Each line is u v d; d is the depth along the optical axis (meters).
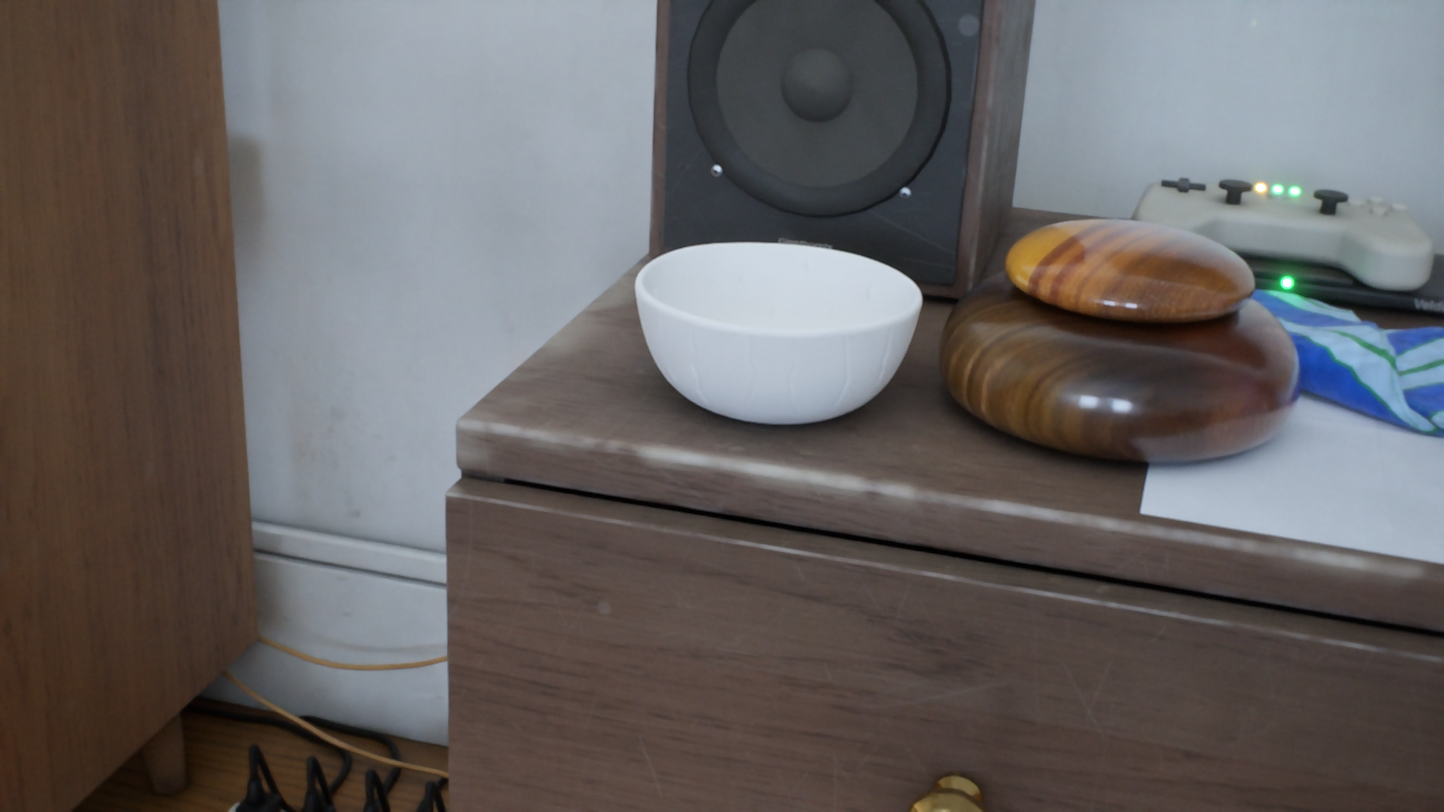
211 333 1.175
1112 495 0.641
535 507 0.668
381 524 1.335
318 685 1.386
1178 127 1.064
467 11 1.165
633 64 1.146
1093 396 0.648
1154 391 0.644
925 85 0.798
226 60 1.228
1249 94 1.046
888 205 0.828
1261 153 1.057
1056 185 1.098
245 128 1.243
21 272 0.968
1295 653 0.603
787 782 0.681
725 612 0.660
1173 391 0.645
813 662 0.658
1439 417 0.704
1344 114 1.036
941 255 0.830
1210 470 0.667
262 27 1.211
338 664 1.307
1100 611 0.617
